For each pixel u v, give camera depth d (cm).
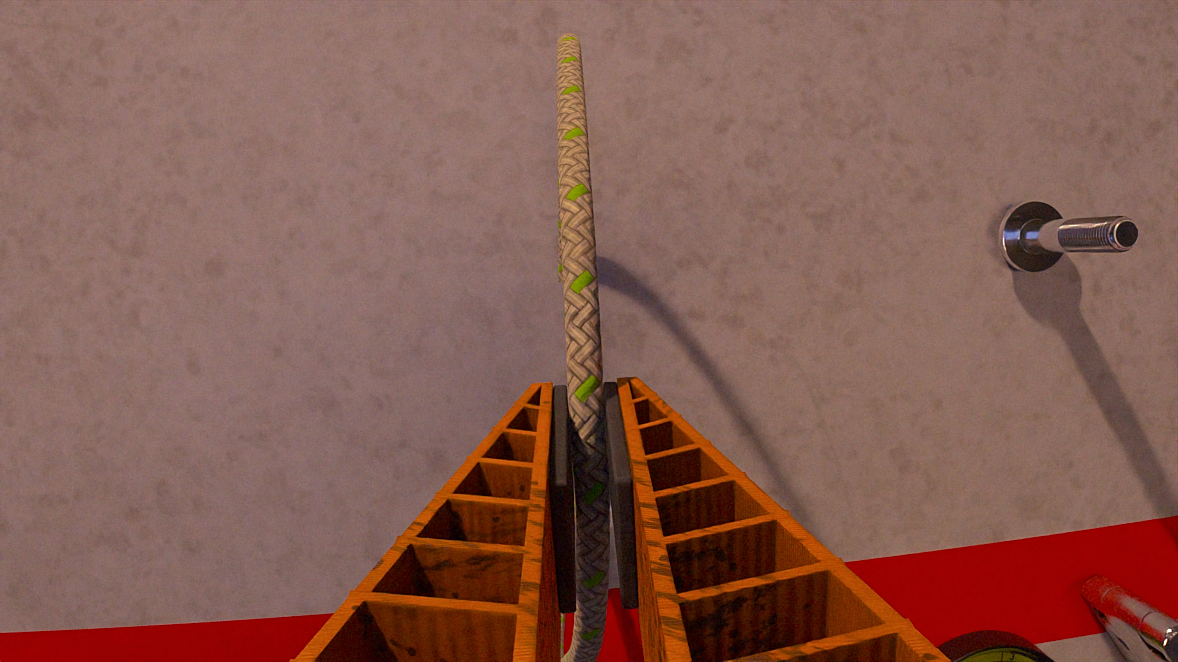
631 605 9.8
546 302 26.2
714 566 7.7
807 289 26.4
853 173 26.1
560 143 13.5
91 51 25.2
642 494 8.5
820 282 26.4
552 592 8.7
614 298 26.2
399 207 25.8
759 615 6.8
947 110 26.1
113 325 25.8
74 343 25.9
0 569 26.3
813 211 26.2
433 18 25.4
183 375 26.0
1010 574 27.3
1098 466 27.1
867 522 27.0
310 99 25.5
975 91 26.0
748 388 26.6
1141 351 26.9
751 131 26.0
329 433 26.3
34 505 26.2
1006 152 26.2
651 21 25.6
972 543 27.2
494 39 25.5
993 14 25.9
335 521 26.5
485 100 25.7
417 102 25.6
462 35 25.5
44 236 25.6
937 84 26.0
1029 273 26.6
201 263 25.8
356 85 25.5
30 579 26.4
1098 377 26.9
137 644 26.7
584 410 11.5
